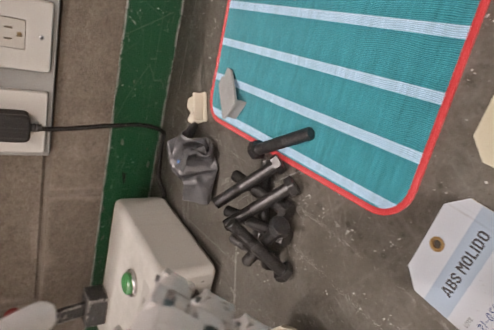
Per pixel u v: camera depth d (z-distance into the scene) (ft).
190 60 1.809
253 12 1.398
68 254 2.194
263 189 1.278
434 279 0.873
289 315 1.272
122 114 1.942
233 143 1.527
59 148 1.919
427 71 0.875
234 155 1.522
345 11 1.061
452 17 0.829
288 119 1.253
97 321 1.961
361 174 1.024
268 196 1.210
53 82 1.728
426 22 0.876
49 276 2.193
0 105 1.637
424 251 0.891
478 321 0.798
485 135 0.784
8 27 1.537
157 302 0.376
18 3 1.516
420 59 0.888
